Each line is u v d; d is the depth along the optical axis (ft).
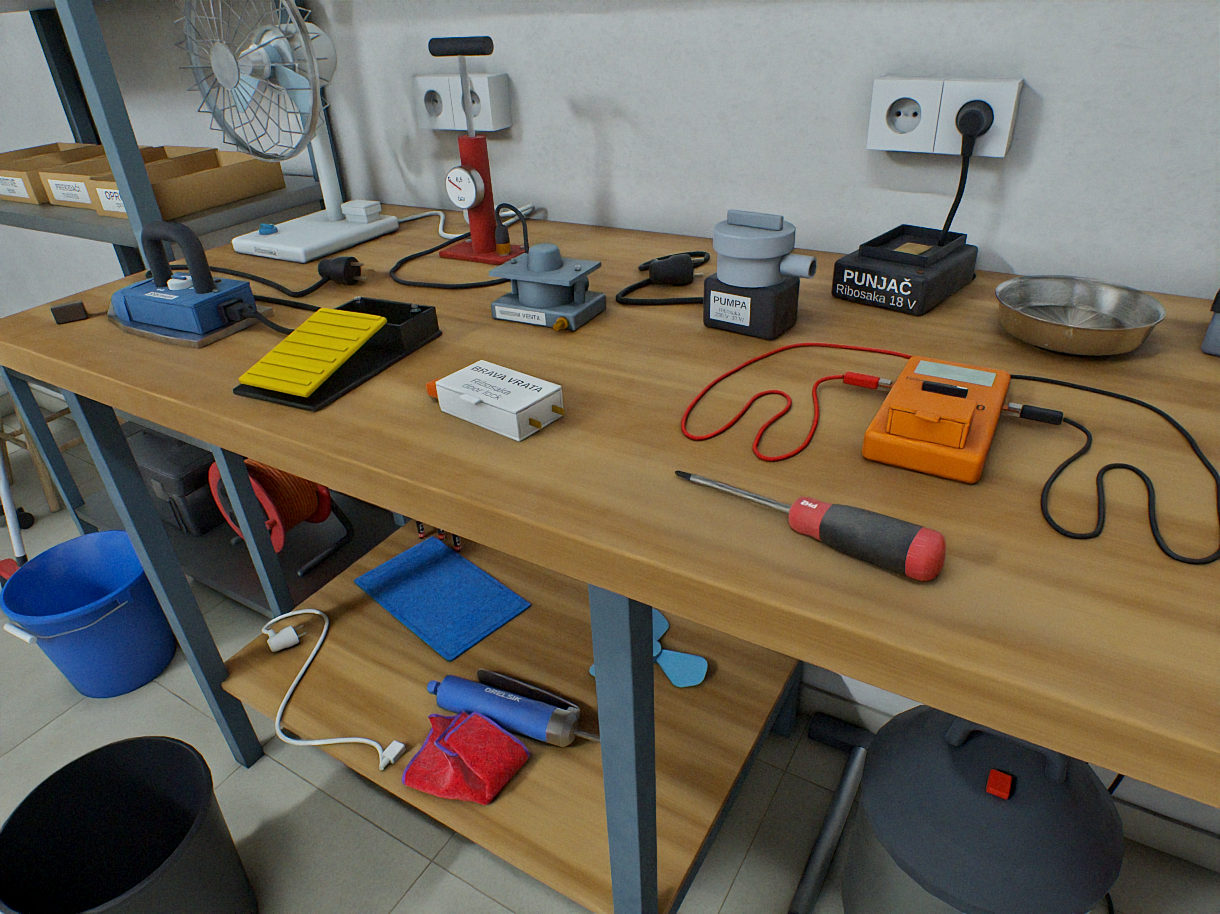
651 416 2.159
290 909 3.936
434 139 4.243
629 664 2.147
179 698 5.211
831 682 4.649
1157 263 2.777
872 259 2.796
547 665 4.372
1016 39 2.677
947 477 1.809
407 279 3.333
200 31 4.791
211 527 6.099
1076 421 2.023
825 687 4.695
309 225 3.946
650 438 2.054
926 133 2.832
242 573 5.623
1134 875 3.849
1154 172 2.651
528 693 4.163
